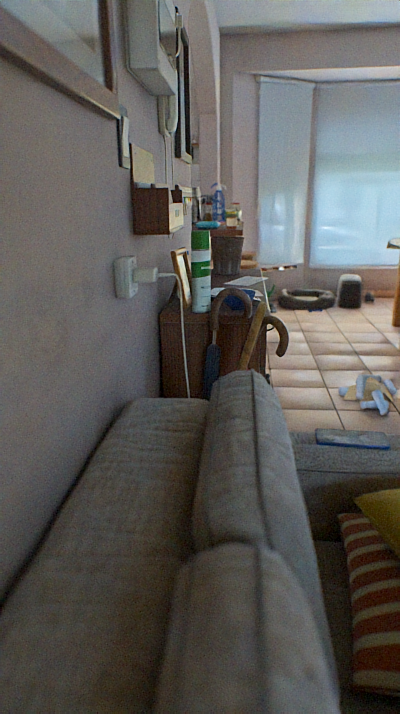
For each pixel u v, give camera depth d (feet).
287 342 3.907
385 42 14.458
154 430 2.803
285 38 14.638
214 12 12.393
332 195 17.576
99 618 1.538
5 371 1.779
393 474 3.385
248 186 16.408
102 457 2.533
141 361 4.150
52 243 2.196
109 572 1.726
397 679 2.219
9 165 1.786
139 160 3.837
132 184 3.663
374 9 12.926
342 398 9.373
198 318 4.722
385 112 16.593
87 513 2.062
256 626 1.210
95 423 2.878
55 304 2.241
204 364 4.910
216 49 13.392
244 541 1.702
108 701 1.289
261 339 4.787
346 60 14.688
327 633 2.024
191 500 2.204
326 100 16.626
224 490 1.815
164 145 5.150
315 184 17.505
